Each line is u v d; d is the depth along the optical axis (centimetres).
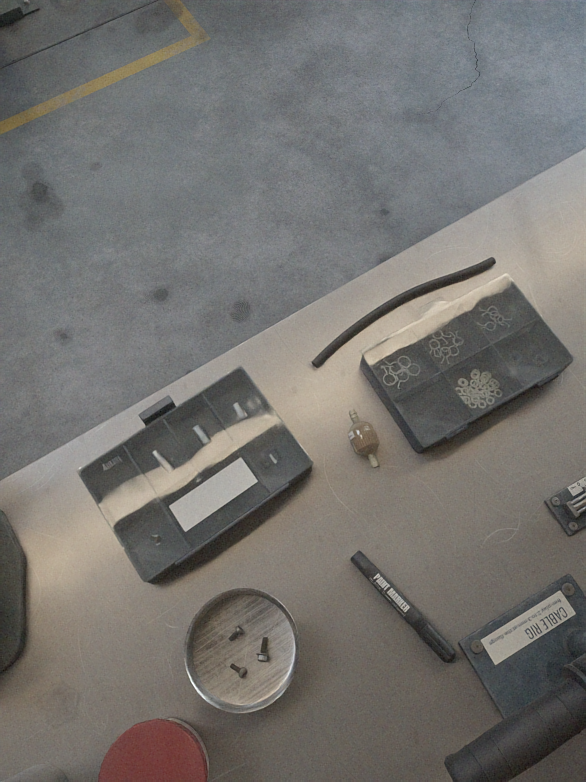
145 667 62.2
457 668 62.1
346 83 209.0
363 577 65.2
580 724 45.8
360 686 61.5
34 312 177.9
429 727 60.2
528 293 77.4
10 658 61.1
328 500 68.2
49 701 61.1
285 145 199.6
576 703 46.1
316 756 59.3
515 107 205.1
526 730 45.5
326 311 76.6
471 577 65.2
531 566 65.6
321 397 72.5
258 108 205.1
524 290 77.6
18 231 187.9
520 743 45.0
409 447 70.3
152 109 205.1
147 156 198.1
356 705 60.9
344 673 61.9
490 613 63.9
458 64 212.0
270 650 61.5
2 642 61.6
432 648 61.7
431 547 66.3
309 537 66.7
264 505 68.0
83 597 64.6
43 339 174.9
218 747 59.6
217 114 204.3
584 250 79.7
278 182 194.3
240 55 213.7
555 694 46.9
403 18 219.9
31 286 181.0
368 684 61.6
